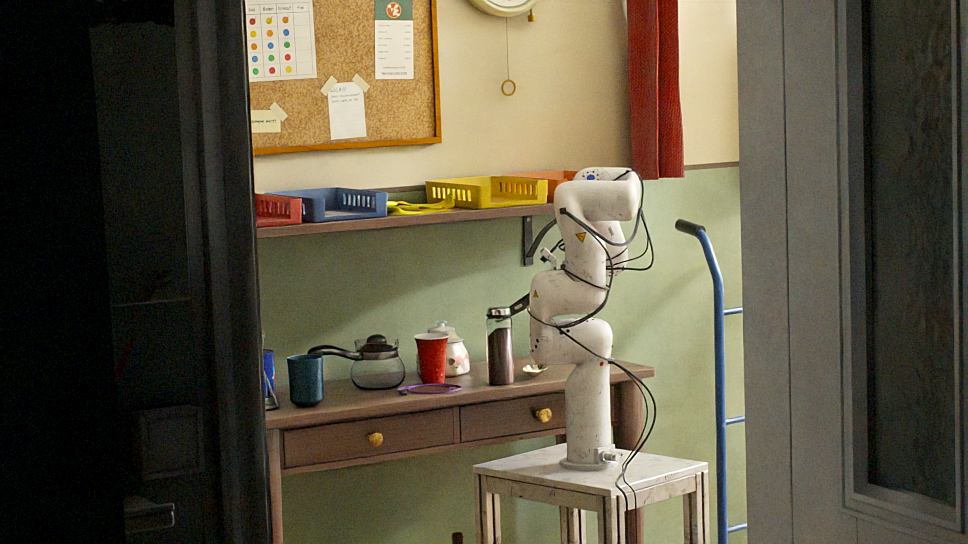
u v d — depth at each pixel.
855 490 2.529
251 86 4.495
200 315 2.239
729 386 5.237
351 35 4.606
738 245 5.214
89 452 0.476
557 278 4.194
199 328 2.240
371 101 4.645
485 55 4.797
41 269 0.462
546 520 4.990
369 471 4.734
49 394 0.464
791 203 2.607
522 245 4.891
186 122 2.212
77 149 0.474
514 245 4.879
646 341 5.095
